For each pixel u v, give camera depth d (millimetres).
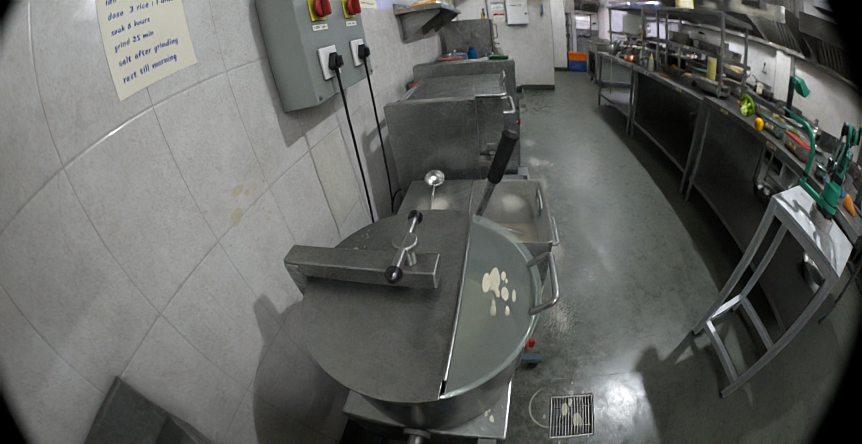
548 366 1078
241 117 543
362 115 1134
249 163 580
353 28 780
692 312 1004
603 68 4500
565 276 1468
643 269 1347
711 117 1331
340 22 703
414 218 472
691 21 3306
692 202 1667
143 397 242
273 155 659
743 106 903
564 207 1954
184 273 405
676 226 1526
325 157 891
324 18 619
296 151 748
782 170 1261
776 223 917
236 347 506
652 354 937
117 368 221
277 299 662
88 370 163
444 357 366
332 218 937
